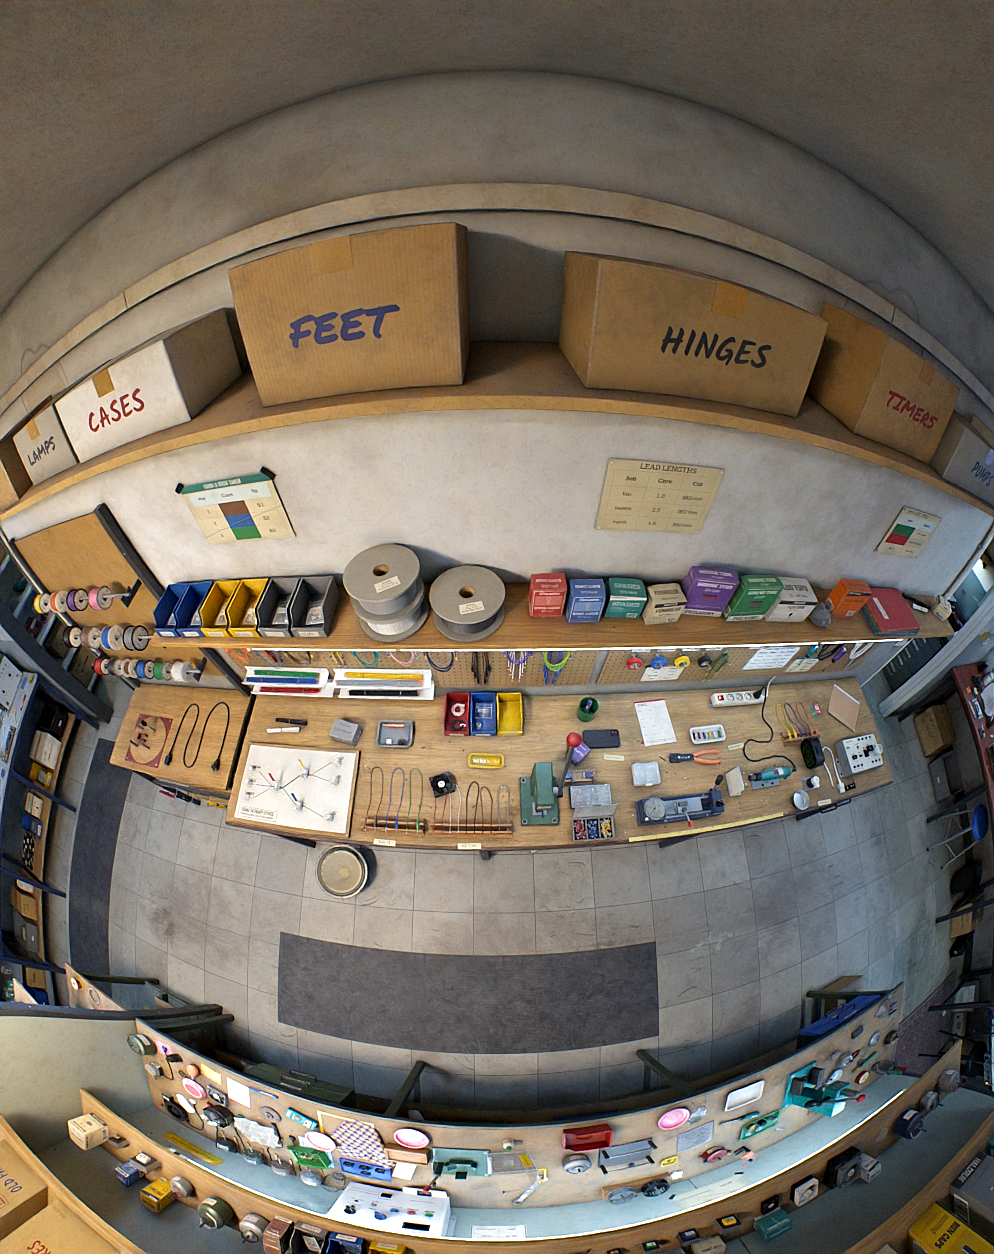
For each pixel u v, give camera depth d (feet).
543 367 1.773
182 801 6.937
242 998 4.579
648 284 1.205
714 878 6.264
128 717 5.242
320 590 3.734
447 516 3.235
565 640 3.465
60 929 3.865
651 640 3.463
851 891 5.526
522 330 2.068
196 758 4.945
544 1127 2.126
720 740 5.162
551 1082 4.019
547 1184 1.283
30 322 0.937
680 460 2.773
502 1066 4.277
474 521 3.282
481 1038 4.643
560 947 5.705
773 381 1.489
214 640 3.445
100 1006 1.892
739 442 2.598
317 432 2.561
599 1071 4.105
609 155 1.123
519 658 4.878
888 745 7.506
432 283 1.231
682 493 2.997
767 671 5.330
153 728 5.055
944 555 3.264
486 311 1.971
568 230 1.556
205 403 1.721
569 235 1.581
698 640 3.460
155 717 5.271
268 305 1.205
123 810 6.538
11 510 1.513
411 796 4.837
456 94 0.771
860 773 4.635
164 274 1.310
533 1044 4.556
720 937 5.534
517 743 5.292
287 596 3.761
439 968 5.459
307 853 6.606
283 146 0.883
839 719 5.265
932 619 3.633
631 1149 1.643
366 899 6.169
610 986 5.192
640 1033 4.537
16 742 4.558
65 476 1.535
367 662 4.939
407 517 3.230
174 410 1.553
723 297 1.202
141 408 1.476
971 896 3.676
